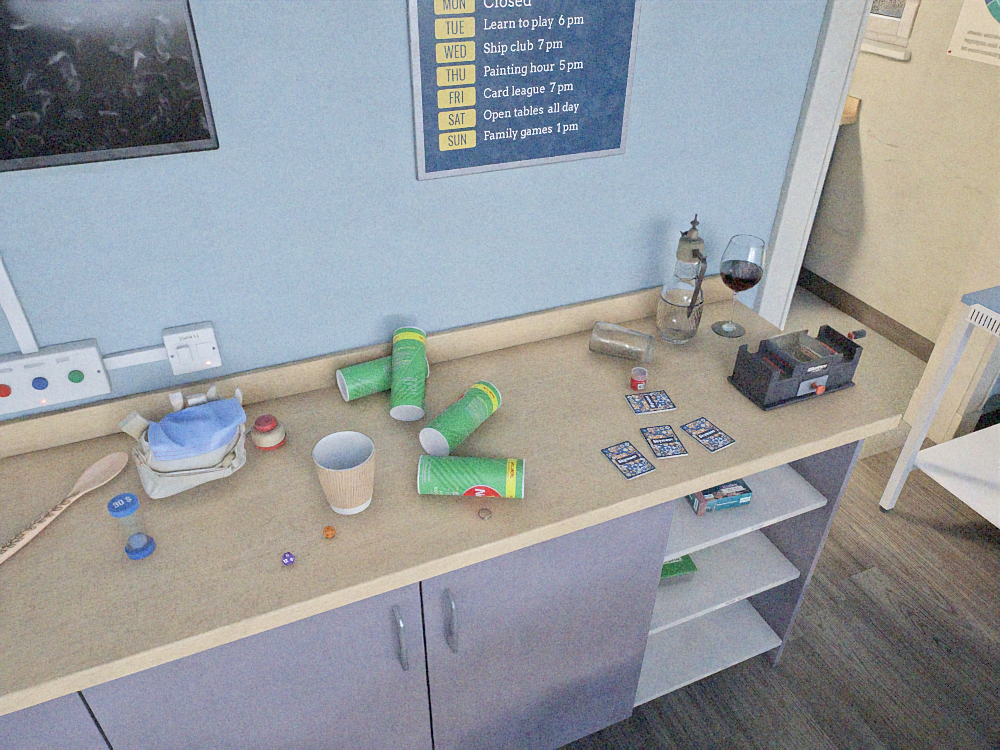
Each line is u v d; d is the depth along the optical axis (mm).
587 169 1492
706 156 1595
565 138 1417
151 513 1197
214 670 1091
